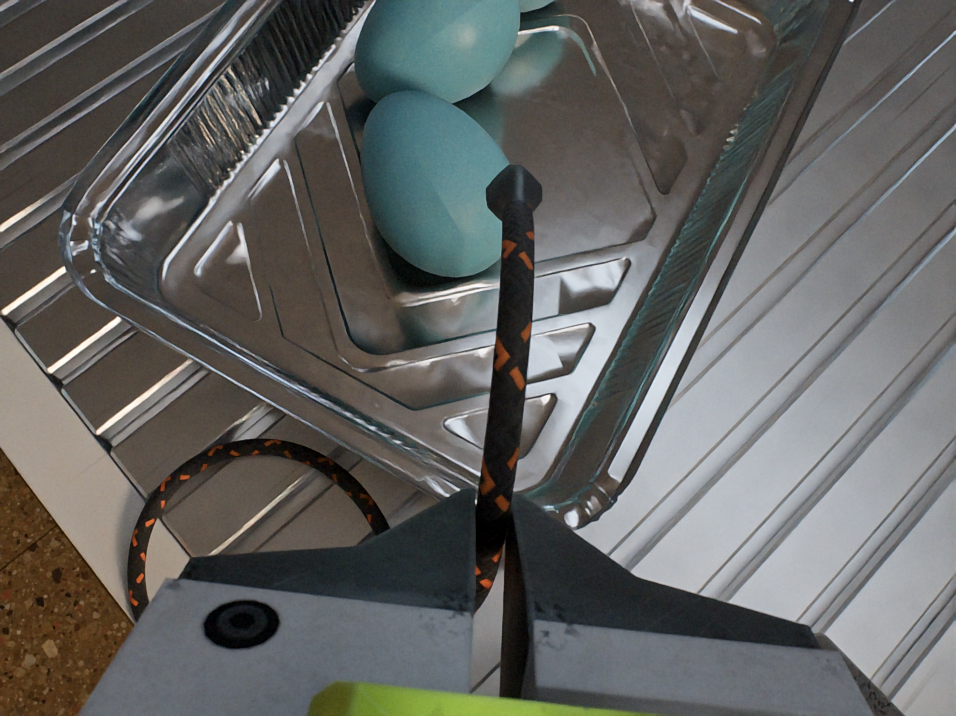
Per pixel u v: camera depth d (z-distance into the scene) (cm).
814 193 37.7
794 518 33.2
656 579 31.5
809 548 32.2
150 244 33.4
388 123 31.0
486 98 38.2
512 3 33.8
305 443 32.4
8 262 34.1
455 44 33.0
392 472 27.4
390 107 31.3
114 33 38.2
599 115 38.3
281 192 36.0
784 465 33.3
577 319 34.7
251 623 9.0
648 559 31.7
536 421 33.2
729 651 9.5
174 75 32.0
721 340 36.3
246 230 35.2
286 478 31.9
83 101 37.2
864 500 33.0
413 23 32.8
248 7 33.8
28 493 109.9
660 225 36.5
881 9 41.8
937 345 36.9
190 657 8.5
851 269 36.5
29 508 109.2
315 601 9.6
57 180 35.5
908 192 38.1
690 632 10.2
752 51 40.1
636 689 8.8
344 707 6.6
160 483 31.5
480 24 32.9
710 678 9.1
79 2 38.7
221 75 33.1
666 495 32.7
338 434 28.1
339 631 9.2
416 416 32.9
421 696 6.8
